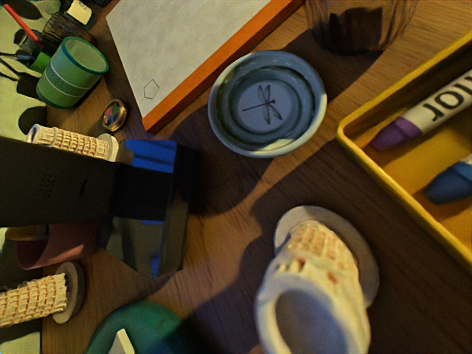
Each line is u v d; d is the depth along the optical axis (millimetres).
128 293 196
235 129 191
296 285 62
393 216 119
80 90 369
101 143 288
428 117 115
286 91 180
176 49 280
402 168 122
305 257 77
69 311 213
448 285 98
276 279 65
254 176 175
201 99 241
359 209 129
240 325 139
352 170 139
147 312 162
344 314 54
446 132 117
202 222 184
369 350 104
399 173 122
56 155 146
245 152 164
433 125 115
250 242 157
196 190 200
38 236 205
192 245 180
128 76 322
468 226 100
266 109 184
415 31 148
